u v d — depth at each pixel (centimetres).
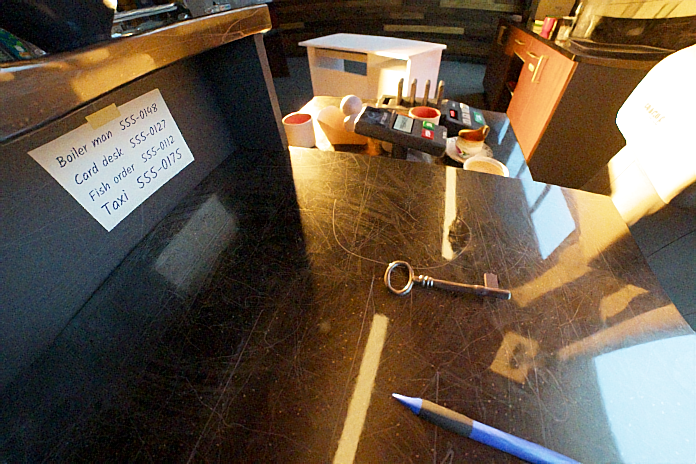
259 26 24.7
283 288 22.1
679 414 12.8
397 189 30.2
